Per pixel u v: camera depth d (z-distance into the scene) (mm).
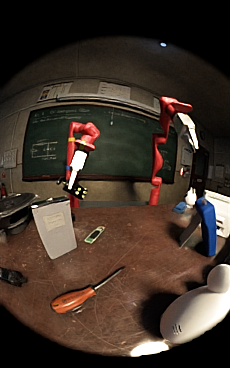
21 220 177
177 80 652
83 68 547
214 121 1310
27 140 954
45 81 527
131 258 177
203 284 83
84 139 391
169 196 2123
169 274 131
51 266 123
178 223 322
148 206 479
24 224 192
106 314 62
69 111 1041
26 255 118
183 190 2230
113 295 96
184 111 228
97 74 780
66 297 64
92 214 353
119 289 108
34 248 146
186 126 225
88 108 1114
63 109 992
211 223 138
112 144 1427
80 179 1474
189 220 343
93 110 1150
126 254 188
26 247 137
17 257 99
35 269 100
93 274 132
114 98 1046
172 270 139
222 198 212
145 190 1877
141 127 1454
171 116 274
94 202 1008
